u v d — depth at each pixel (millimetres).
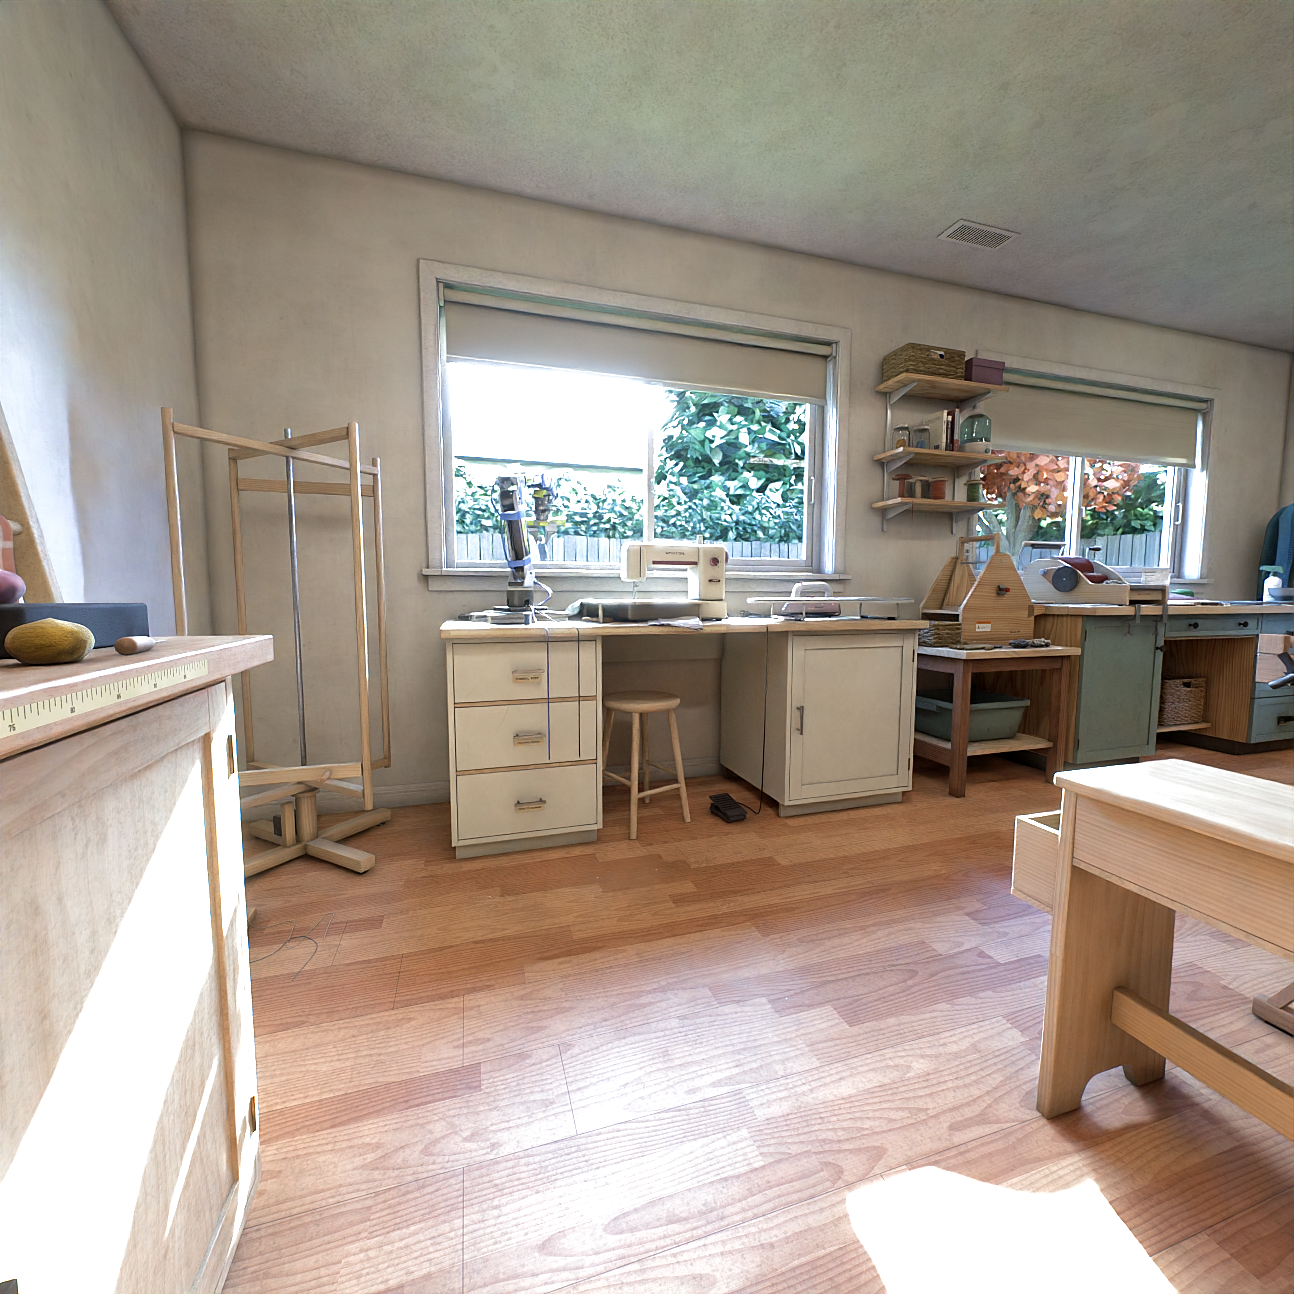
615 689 2540
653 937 1425
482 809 1817
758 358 2666
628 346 2481
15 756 374
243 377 2035
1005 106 1838
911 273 2795
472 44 1633
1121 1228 772
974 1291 702
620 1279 714
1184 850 756
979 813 2235
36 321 1243
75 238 1377
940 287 2874
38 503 1235
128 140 1611
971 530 3037
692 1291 702
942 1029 1125
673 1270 723
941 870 1773
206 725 642
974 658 2332
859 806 2301
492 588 2337
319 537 2147
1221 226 2436
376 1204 801
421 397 2211
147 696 441
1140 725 2727
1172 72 1718
